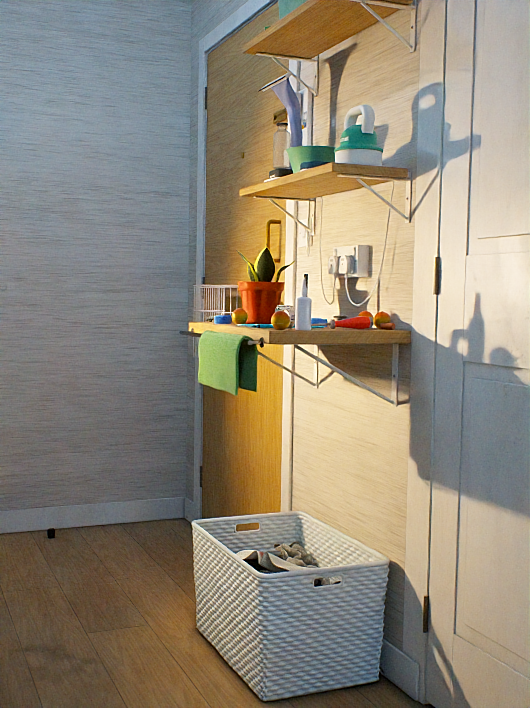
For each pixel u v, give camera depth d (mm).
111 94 3654
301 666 2163
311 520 2649
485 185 1907
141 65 3694
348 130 2131
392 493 2270
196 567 2572
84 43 3596
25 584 2978
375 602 2230
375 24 2325
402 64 2203
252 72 3130
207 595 2488
